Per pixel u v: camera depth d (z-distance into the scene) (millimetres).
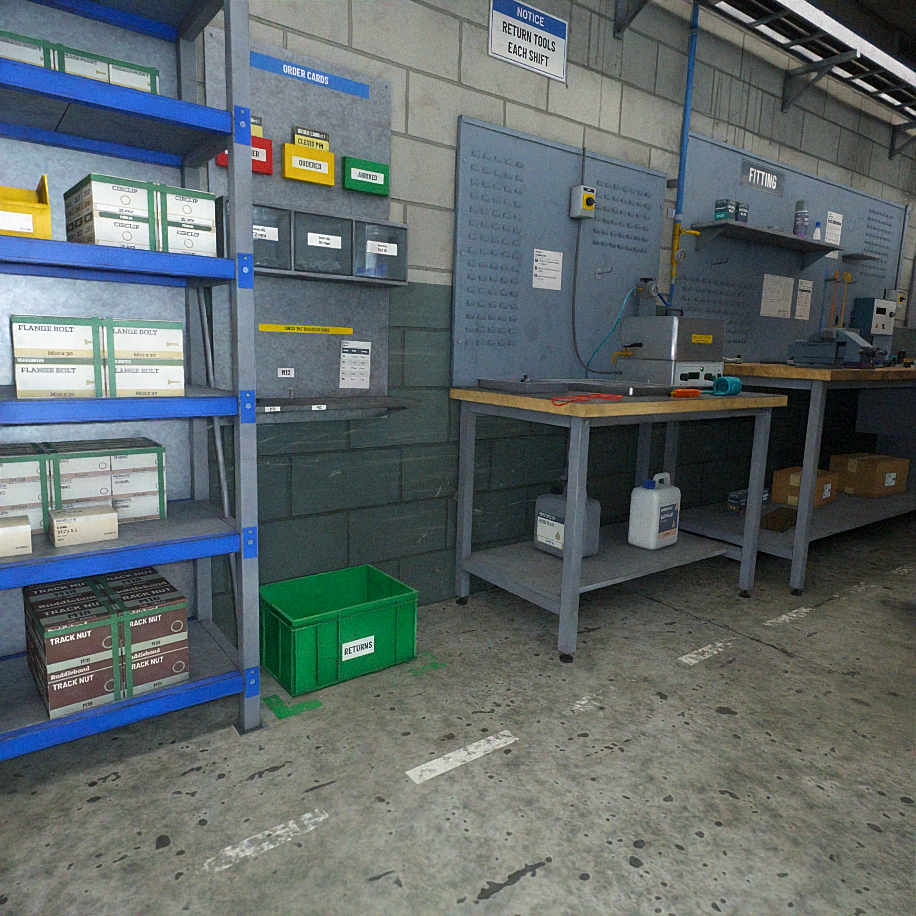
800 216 3395
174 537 1514
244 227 1465
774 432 3770
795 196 3509
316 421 2092
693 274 3092
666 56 2802
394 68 2079
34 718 1409
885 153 4068
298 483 2085
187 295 1779
